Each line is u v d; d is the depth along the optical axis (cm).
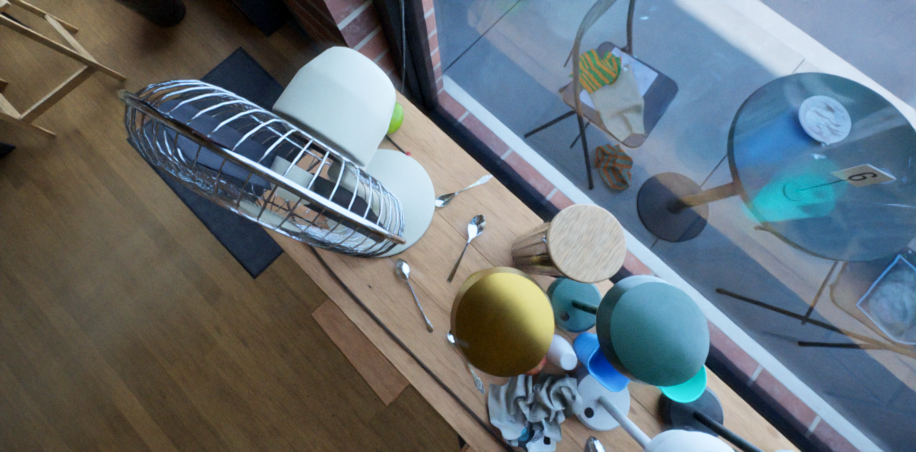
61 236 155.4
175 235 156.0
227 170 23.6
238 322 148.5
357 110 29.5
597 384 50.5
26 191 159.5
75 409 140.7
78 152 163.8
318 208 32.6
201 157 21.8
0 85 168.9
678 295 30.5
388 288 55.5
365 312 54.7
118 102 169.4
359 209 28.6
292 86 28.9
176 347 146.1
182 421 140.2
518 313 29.4
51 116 167.5
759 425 51.9
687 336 29.1
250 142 29.6
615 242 31.1
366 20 63.6
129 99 19.5
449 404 52.0
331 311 81.3
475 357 29.3
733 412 52.2
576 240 31.1
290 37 178.1
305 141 35.0
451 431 140.5
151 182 161.1
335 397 142.7
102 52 175.1
